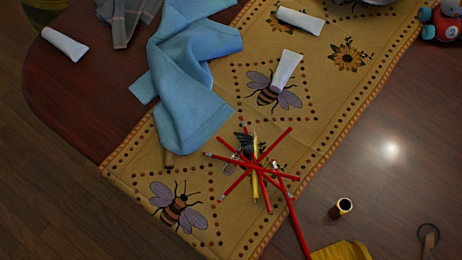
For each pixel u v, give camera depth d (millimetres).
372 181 730
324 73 812
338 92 796
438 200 714
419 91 792
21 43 1774
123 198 1507
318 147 755
